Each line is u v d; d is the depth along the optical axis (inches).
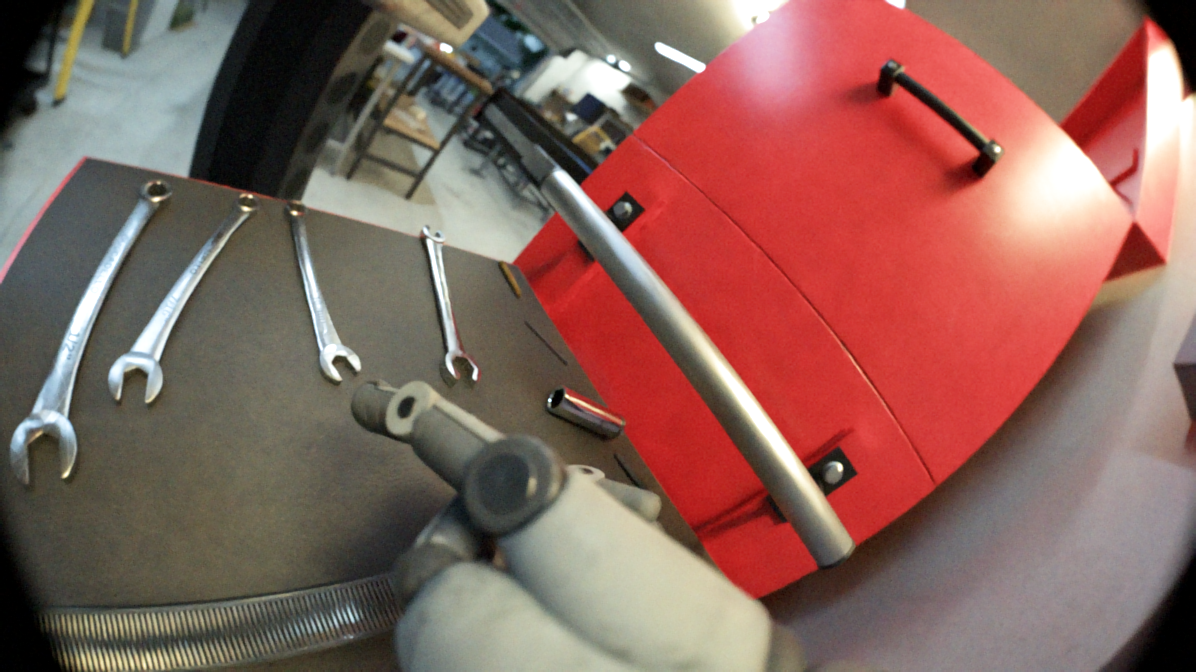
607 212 13.64
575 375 12.59
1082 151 7.43
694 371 8.41
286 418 4.23
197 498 2.27
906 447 8.27
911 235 8.60
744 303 11.59
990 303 6.93
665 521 10.06
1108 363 3.85
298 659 2.00
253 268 5.07
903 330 8.71
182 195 3.88
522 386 9.96
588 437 10.53
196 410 2.88
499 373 9.59
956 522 7.61
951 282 7.80
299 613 2.31
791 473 7.02
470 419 3.14
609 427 10.60
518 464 2.46
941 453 7.54
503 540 2.12
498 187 143.42
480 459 2.59
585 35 180.75
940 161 7.82
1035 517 4.21
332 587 2.89
